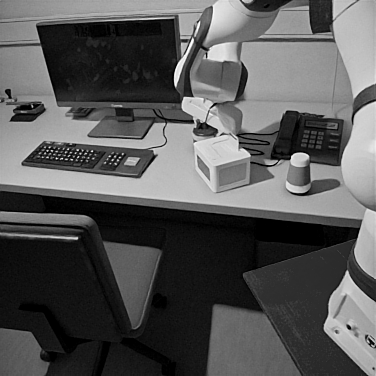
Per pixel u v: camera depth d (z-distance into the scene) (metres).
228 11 0.659
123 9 1.437
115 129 1.337
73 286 0.761
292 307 0.642
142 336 1.450
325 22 0.440
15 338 1.471
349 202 0.909
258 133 1.262
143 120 1.390
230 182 0.977
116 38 1.163
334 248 0.755
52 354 1.362
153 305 1.571
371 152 0.369
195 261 1.769
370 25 0.394
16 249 0.700
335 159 1.054
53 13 1.515
